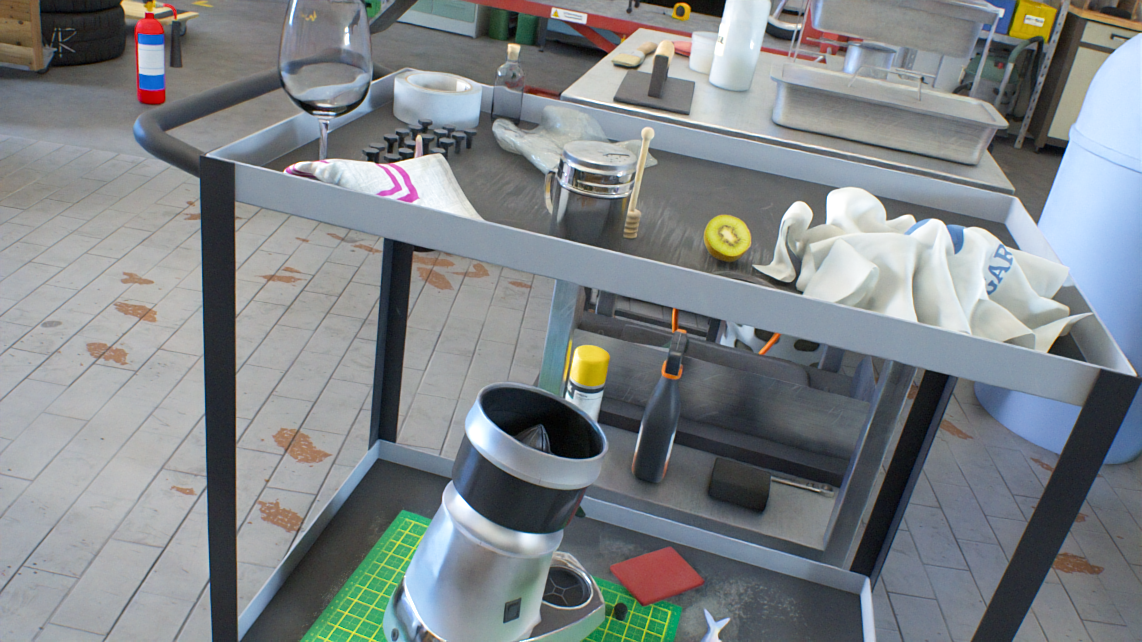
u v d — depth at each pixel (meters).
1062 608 1.739
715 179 1.119
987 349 0.724
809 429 1.690
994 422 2.369
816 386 1.938
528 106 1.225
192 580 1.487
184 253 2.536
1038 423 2.280
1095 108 2.099
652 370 1.720
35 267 2.336
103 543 1.527
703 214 0.996
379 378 1.449
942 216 1.121
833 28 1.474
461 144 1.056
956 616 1.682
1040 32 5.158
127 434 1.796
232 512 0.992
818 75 1.346
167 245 2.565
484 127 1.171
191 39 4.735
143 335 2.128
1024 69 5.626
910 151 1.257
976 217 1.140
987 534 1.926
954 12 1.408
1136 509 2.090
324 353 2.176
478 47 5.667
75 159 3.031
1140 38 2.053
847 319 0.742
